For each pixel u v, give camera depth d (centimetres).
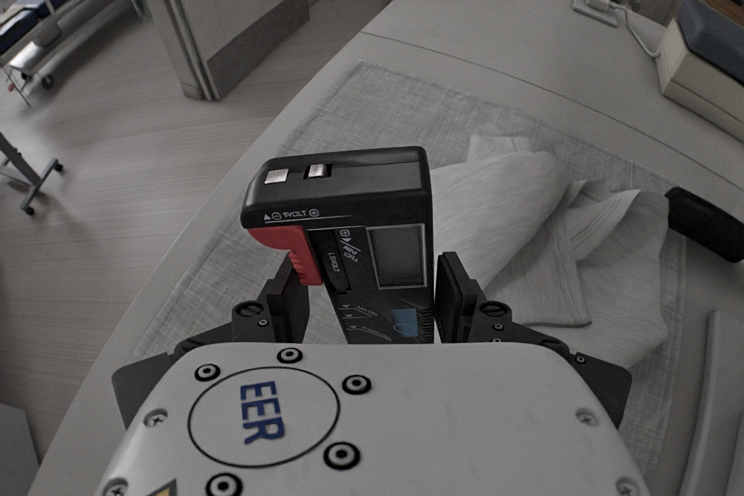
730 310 27.0
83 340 126.7
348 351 8.5
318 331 27.2
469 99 39.7
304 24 234.0
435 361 8.0
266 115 187.4
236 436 5.6
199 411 6.2
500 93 40.6
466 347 8.6
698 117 41.0
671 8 168.3
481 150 33.9
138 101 199.4
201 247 30.8
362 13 240.6
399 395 6.8
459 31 47.3
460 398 6.7
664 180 34.6
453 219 27.3
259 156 35.7
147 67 218.0
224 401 6.5
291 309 12.7
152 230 153.3
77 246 148.9
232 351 8.3
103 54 234.9
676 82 39.9
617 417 7.6
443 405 6.5
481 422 6.0
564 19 51.4
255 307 11.7
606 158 35.8
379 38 46.0
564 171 30.9
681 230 30.7
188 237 31.3
